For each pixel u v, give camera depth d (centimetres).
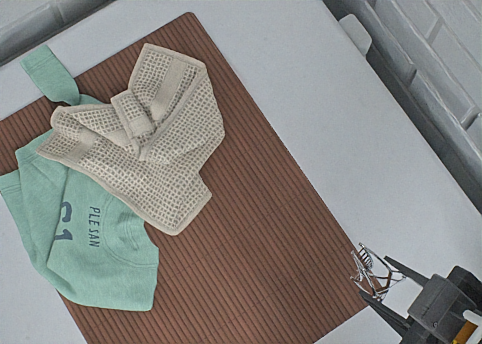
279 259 99.5
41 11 114.1
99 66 106.5
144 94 103.6
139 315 97.3
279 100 105.9
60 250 96.2
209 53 107.2
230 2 109.8
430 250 100.5
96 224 99.5
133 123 101.9
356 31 110.6
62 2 115.0
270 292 98.3
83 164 99.3
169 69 106.2
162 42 107.6
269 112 105.4
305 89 106.4
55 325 97.3
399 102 132.0
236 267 99.1
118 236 99.8
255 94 106.1
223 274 98.9
